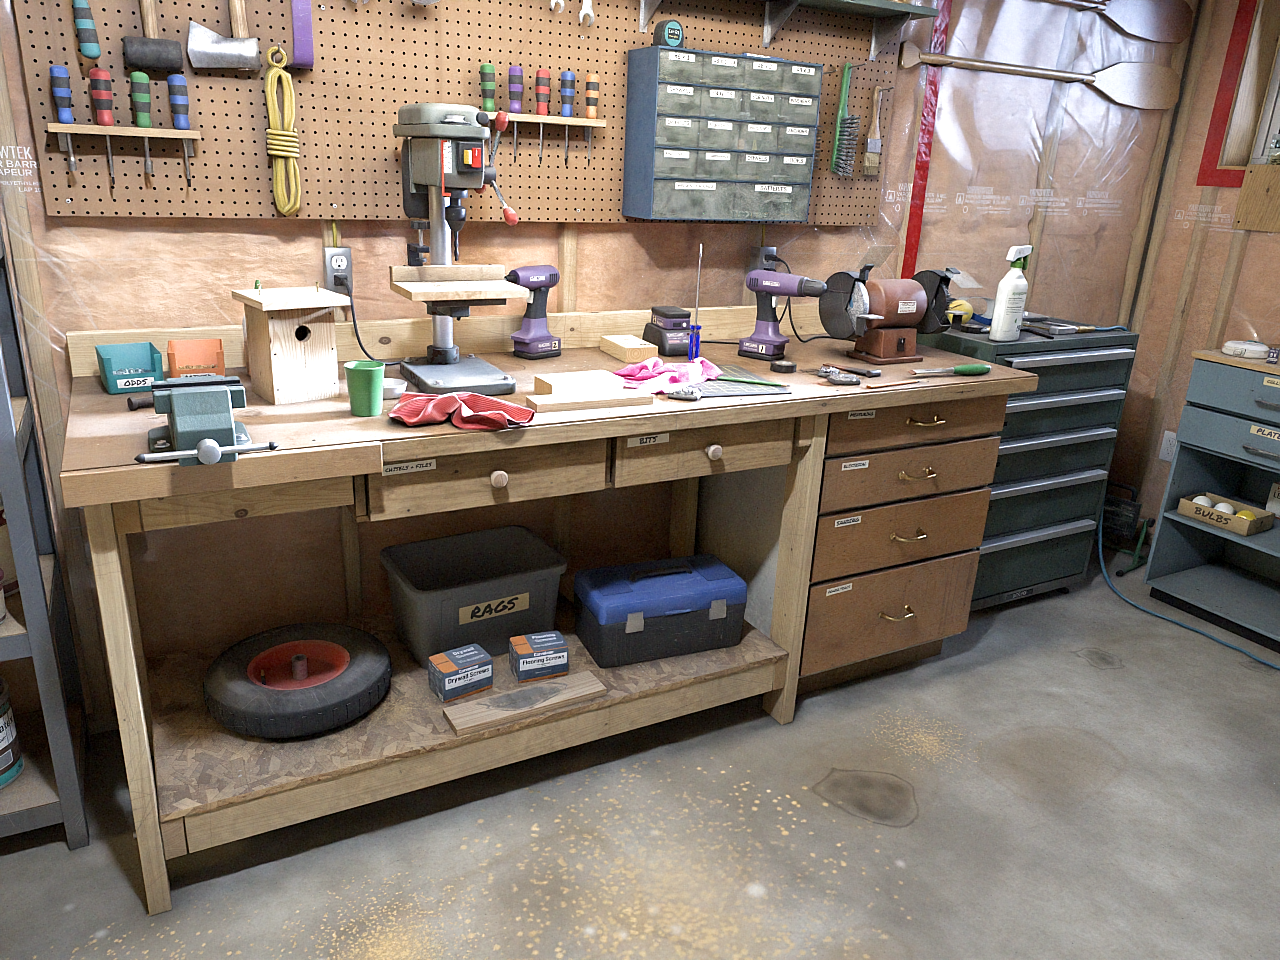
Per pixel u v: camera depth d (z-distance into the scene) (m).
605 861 1.917
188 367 1.966
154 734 1.901
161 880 1.716
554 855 1.927
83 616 2.147
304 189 2.055
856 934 1.765
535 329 2.293
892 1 2.469
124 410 1.714
